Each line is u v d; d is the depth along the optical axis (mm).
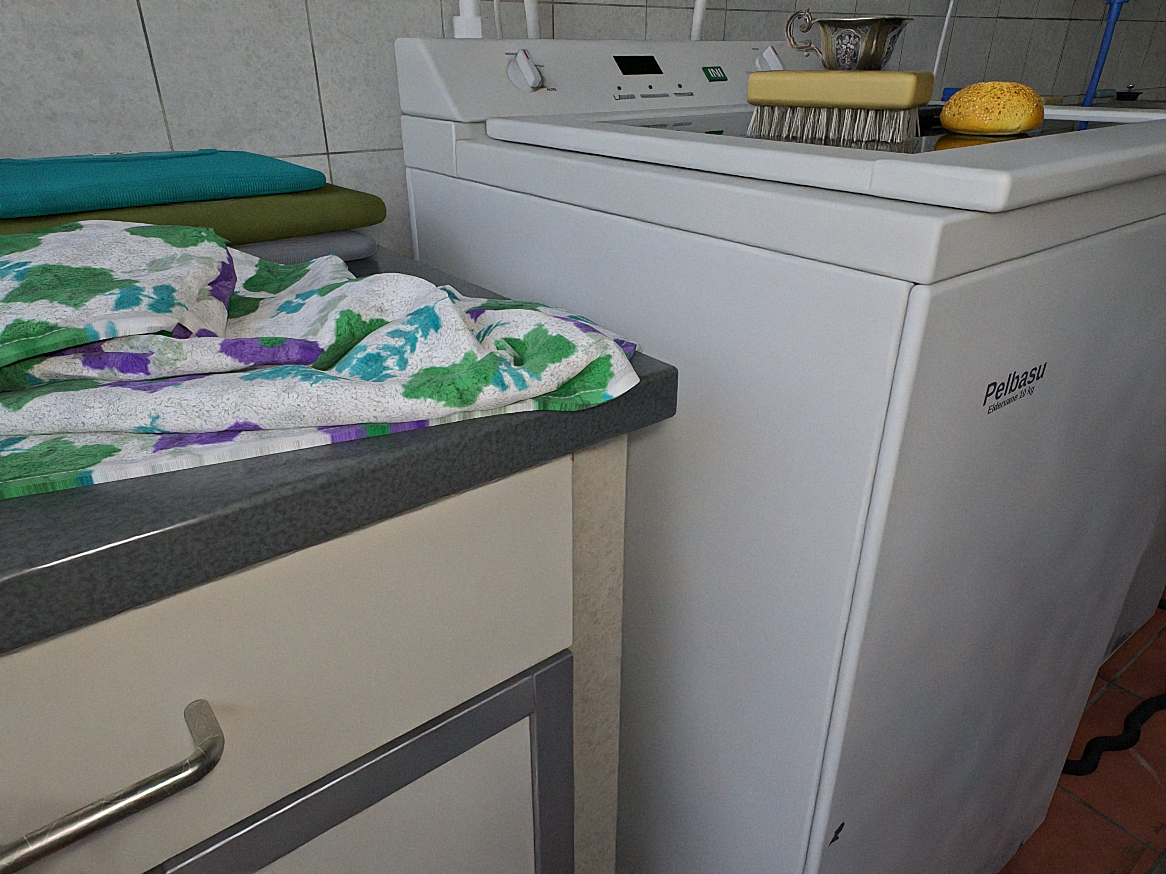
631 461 656
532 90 780
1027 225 454
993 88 606
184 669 324
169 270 389
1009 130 605
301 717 369
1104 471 714
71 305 347
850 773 586
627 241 585
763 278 494
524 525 416
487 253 748
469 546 397
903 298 424
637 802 806
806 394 491
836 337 463
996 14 1524
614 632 531
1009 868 1082
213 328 388
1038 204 453
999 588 650
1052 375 558
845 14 1266
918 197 423
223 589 322
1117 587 900
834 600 519
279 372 343
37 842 275
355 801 409
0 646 260
